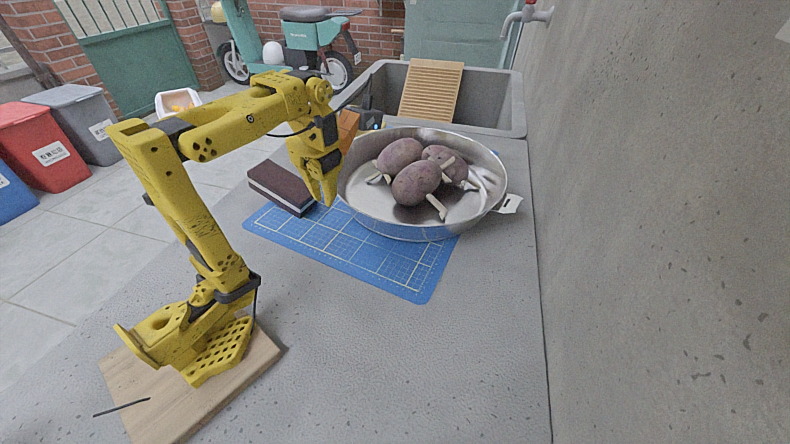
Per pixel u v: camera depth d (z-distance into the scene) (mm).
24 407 324
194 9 2852
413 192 519
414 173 520
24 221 1717
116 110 2401
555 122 552
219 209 565
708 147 189
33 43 1900
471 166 635
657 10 282
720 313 158
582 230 344
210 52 3109
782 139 145
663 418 180
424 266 463
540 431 309
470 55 2409
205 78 3114
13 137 1647
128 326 393
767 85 158
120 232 1653
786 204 137
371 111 375
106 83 2385
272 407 325
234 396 328
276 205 570
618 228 271
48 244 1587
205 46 3040
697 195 189
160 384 325
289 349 371
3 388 1074
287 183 531
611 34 379
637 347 215
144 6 7511
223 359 329
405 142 589
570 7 620
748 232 152
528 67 1039
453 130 808
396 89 1331
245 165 2152
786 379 124
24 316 1281
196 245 271
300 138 354
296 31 2689
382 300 422
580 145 405
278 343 376
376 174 607
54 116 1869
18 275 1439
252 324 360
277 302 419
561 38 642
